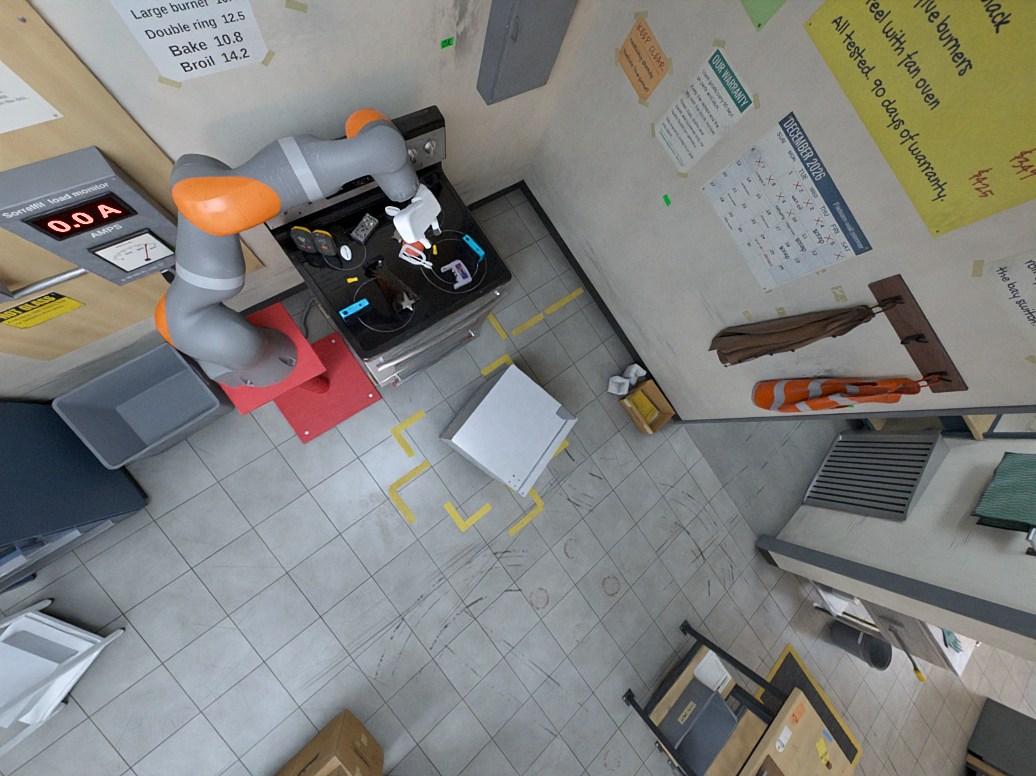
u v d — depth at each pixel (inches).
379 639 86.14
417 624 89.03
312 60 45.32
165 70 37.60
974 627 76.98
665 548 112.98
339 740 73.32
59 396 72.04
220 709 75.65
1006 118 39.63
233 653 77.57
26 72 31.55
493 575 96.14
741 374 87.94
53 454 62.75
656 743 102.99
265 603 80.48
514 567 98.10
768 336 69.98
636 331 110.12
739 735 102.88
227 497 81.10
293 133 52.48
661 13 59.38
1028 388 50.23
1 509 50.50
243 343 40.95
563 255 116.83
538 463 69.53
